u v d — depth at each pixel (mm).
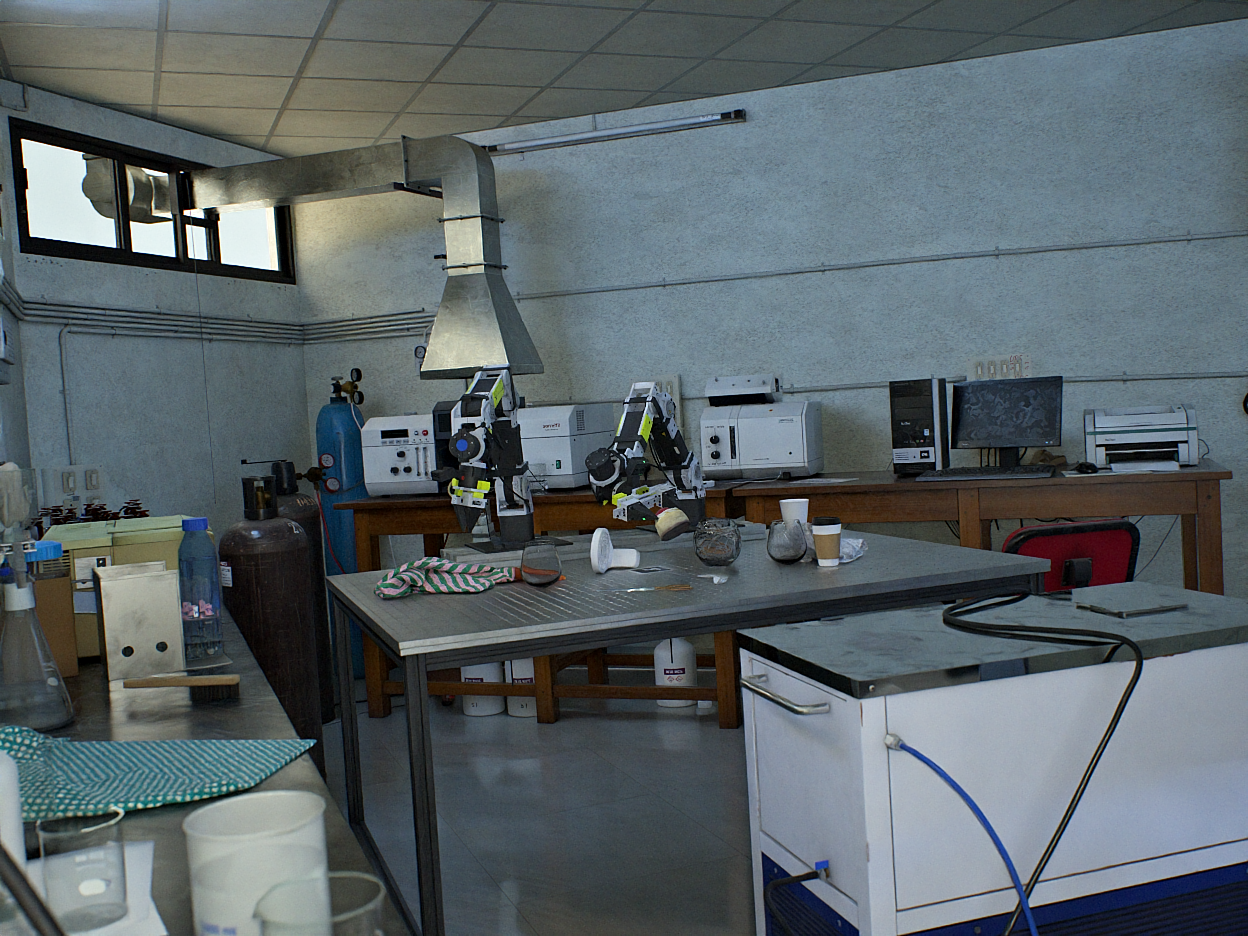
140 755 1723
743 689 2093
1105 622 1974
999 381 4508
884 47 4799
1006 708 1765
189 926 1131
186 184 5424
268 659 3702
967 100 5064
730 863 3260
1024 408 4441
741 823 3558
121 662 2287
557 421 4849
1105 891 1837
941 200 5126
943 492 4251
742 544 3236
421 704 2171
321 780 1564
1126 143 4878
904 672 1717
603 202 5616
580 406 4956
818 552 2736
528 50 4537
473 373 4995
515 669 4932
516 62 4688
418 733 2179
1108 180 4909
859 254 5252
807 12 4295
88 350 4827
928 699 1726
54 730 1921
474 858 3413
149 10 3856
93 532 2987
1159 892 1857
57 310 4662
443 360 5047
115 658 2282
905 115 5149
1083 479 4074
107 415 4909
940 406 4583
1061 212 4975
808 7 4239
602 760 4272
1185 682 1860
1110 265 4929
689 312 5519
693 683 4965
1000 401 4498
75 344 4765
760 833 2071
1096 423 4319
